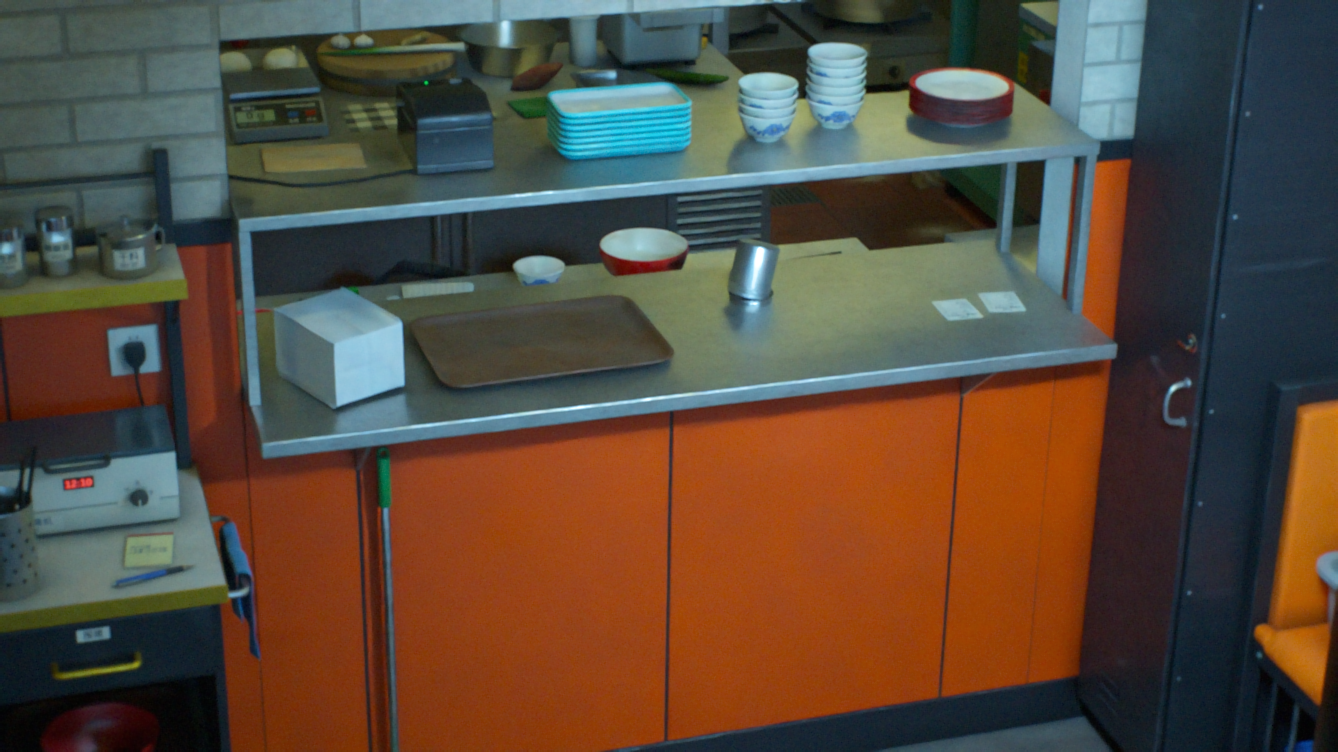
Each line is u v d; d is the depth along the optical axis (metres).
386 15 3.853
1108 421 4.578
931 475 4.547
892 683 4.722
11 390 3.917
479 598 4.352
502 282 4.964
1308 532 4.320
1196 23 4.083
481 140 4.017
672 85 4.217
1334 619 0.971
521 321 4.305
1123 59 4.306
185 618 3.665
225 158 3.869
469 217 5.951
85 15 3.706
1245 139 4.022
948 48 8.270
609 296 4.382
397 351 3.992
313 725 4.354
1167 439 4.349
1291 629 4.373
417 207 3.897
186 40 3.770
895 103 4.435
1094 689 4.768
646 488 4.365
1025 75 7.075
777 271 4.562
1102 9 4.250
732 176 4.049
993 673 4.790
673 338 4.253
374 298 4.872
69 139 3.778
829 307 4.399
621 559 4.411
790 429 4.408
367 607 4.288
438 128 3.985
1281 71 3.990
